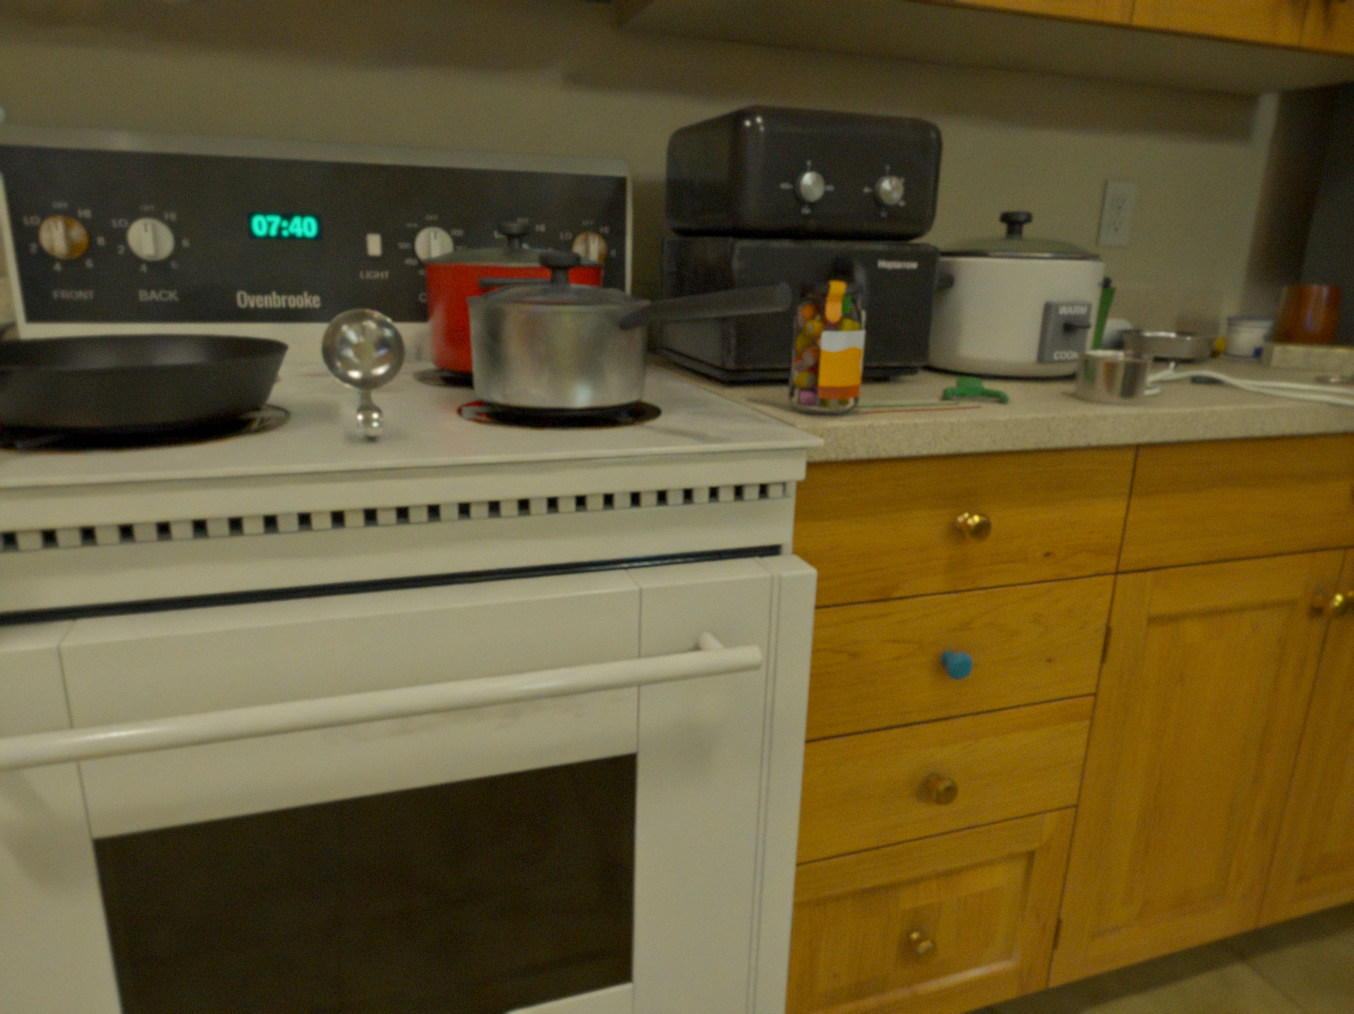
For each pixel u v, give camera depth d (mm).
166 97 1155
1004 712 1086
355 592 741
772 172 994
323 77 1205
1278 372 1354
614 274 1289
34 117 1117
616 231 1274
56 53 1108
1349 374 1352
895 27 1250
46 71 1109
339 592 737
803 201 1012
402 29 1220
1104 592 1087
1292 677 1244
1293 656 1232
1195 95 1657
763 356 1048
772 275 1026
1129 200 1664
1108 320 1551
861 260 1056
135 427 714
